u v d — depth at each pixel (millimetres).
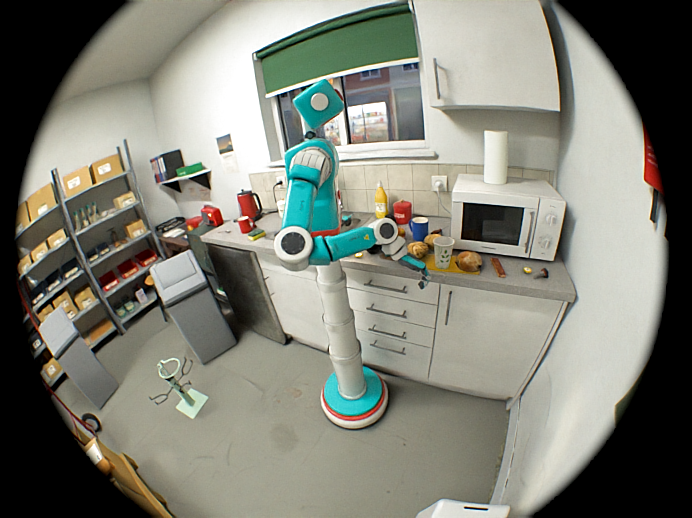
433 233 1162
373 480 907
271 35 1304
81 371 1080
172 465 921
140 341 1948
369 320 1252
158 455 959
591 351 458
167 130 2356
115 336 2007
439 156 1243
